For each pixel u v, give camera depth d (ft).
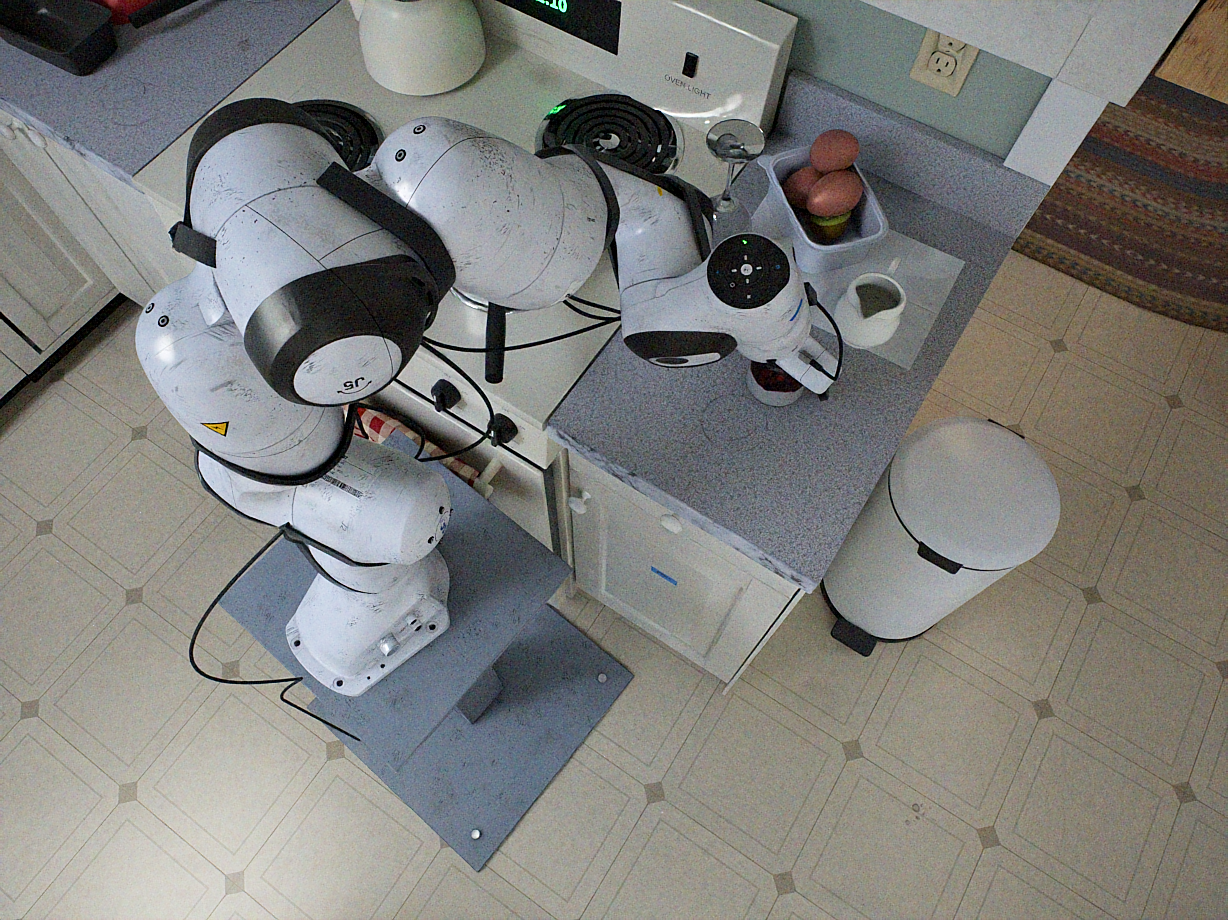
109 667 6.145
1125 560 6.453
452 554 3.779
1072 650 6.161
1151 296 7.477
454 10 4.174
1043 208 7.910
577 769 5.829
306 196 1.669
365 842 5.639
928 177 4.001
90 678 6.112
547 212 1.900
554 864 5.576
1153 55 2.154
